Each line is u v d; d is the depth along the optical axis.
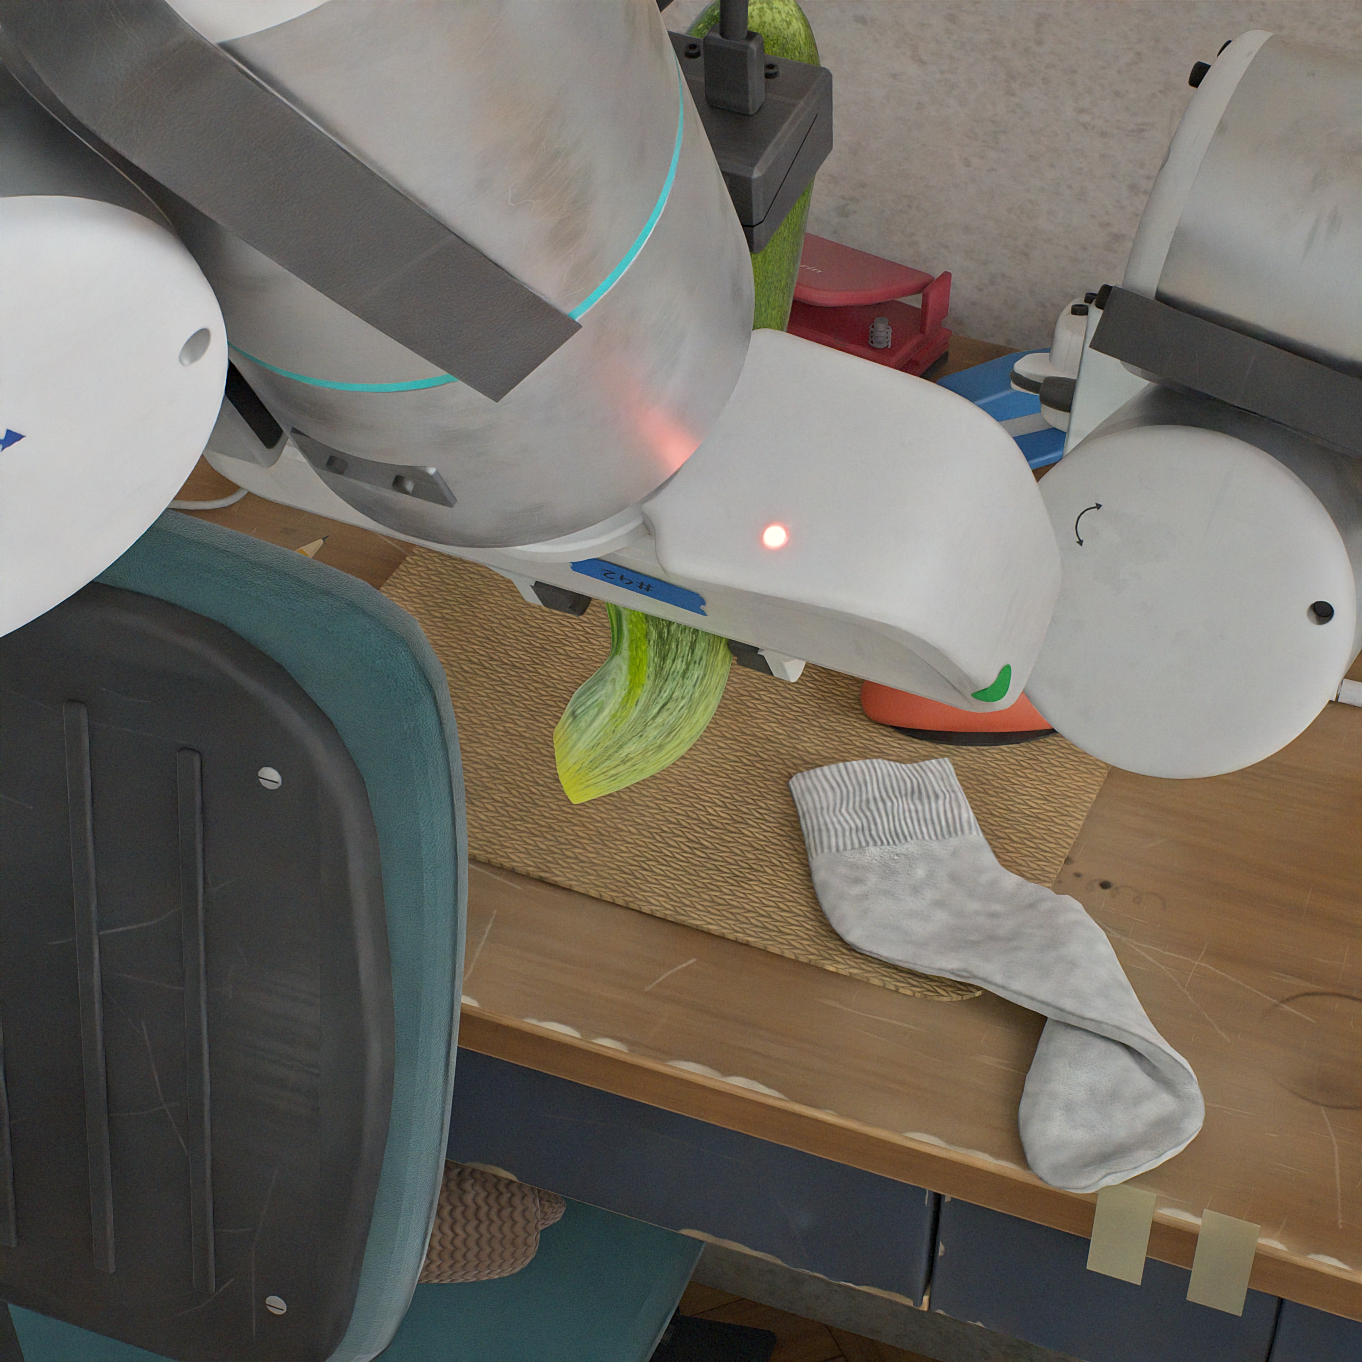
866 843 1.151
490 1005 1.094
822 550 0.611
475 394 0.531
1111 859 1.162
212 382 0.489
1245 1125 1.057
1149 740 0.831
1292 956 1.123
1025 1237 1.099
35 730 0.976
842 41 1.405
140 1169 1.063
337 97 0.445
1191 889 1.150
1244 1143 1.051
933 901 1.127
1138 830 1.176
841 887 1.132
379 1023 0.990
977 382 1.332
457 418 0.537
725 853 1.155
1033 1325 1.125
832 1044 1.083
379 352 0.513
